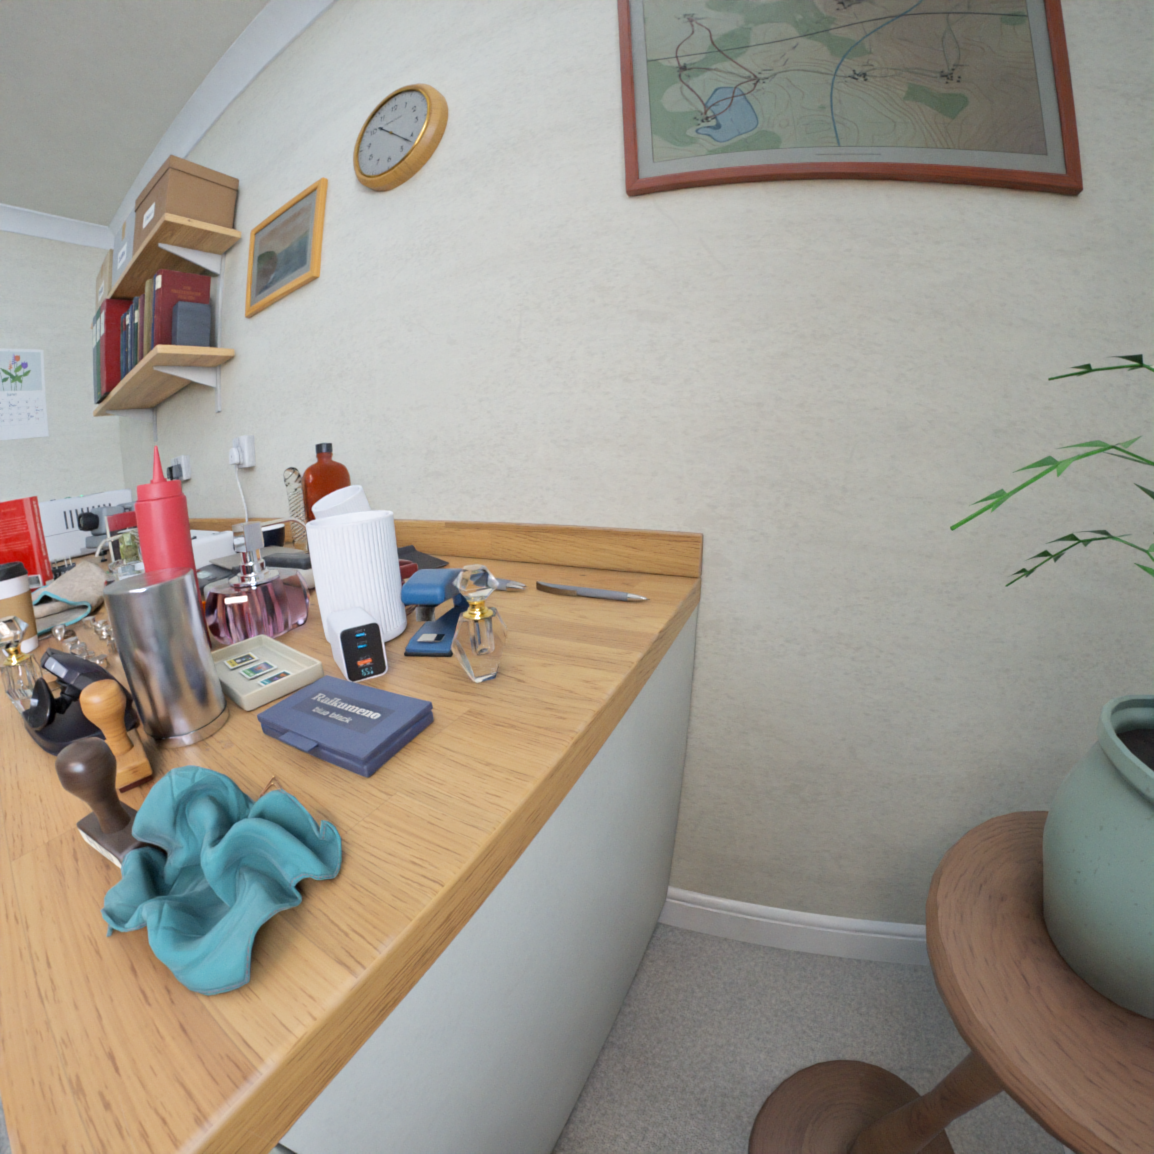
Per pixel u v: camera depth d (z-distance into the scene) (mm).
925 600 516
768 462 563
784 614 602
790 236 467
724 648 648
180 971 91
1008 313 378
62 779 113
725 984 662
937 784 552
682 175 479
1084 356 345
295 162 753
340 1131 93
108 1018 72
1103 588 395
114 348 970
